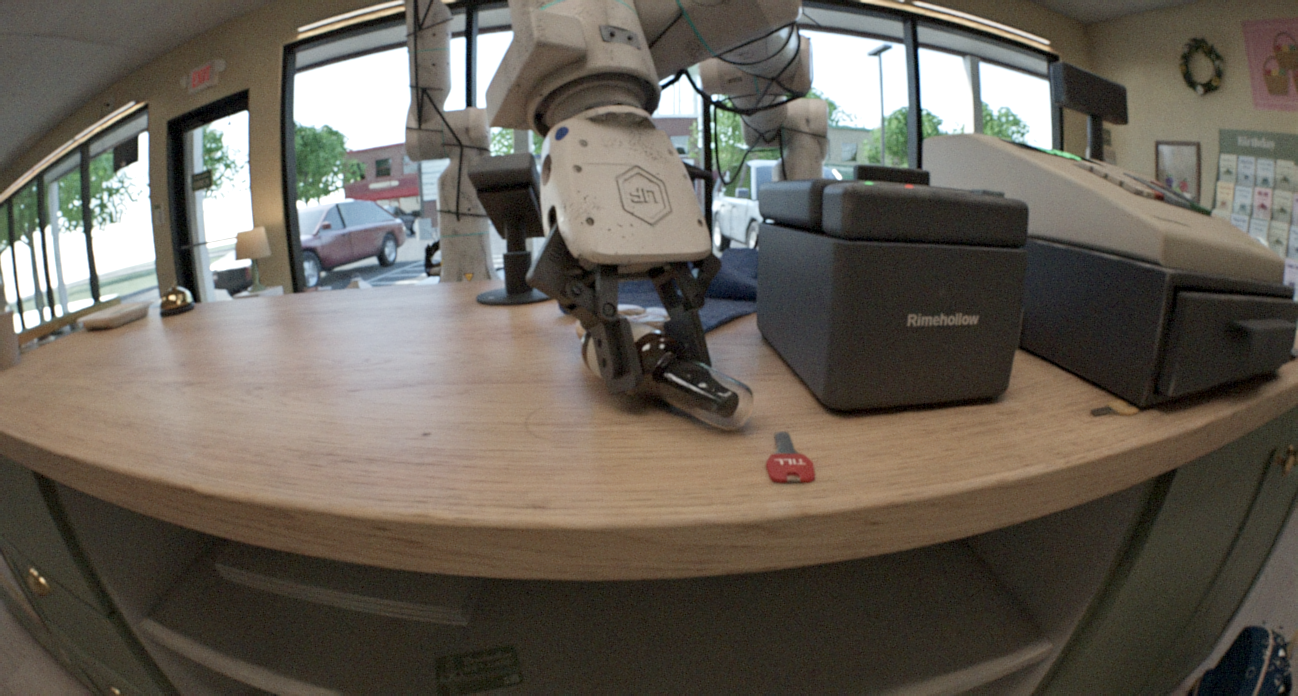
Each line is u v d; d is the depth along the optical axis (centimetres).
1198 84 145.7
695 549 20.0
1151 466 21.1
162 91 219.9
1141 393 23.8
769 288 40.0
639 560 20.1
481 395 32.7
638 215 29.1
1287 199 94.7
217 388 32.6
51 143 208.2
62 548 24.1
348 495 20.3
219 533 19.7
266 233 258.9
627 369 28.2
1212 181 156.9
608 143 29.3
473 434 27.0
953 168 49.0
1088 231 29.9
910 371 27.1
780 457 23.6
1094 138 49.9
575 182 27.5
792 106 102.7
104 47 151.7
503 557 19.9
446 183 103.8
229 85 227.7
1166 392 22.4
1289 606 43.5
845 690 35.9
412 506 19.9
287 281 268.6
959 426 25.8
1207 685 38.4
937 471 21.5
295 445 24.5
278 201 253.9
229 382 34.1
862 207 24.6
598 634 44.9
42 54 103.0
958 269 25.5
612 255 27.5
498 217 62.2
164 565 38.7
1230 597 39.6
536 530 19.5
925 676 35.4
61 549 24.2
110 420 24.3
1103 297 27.7
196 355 42.0
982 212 24.8
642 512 20.1
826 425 27.3
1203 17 122.2
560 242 28.3
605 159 28.9
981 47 370.9
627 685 38.6
